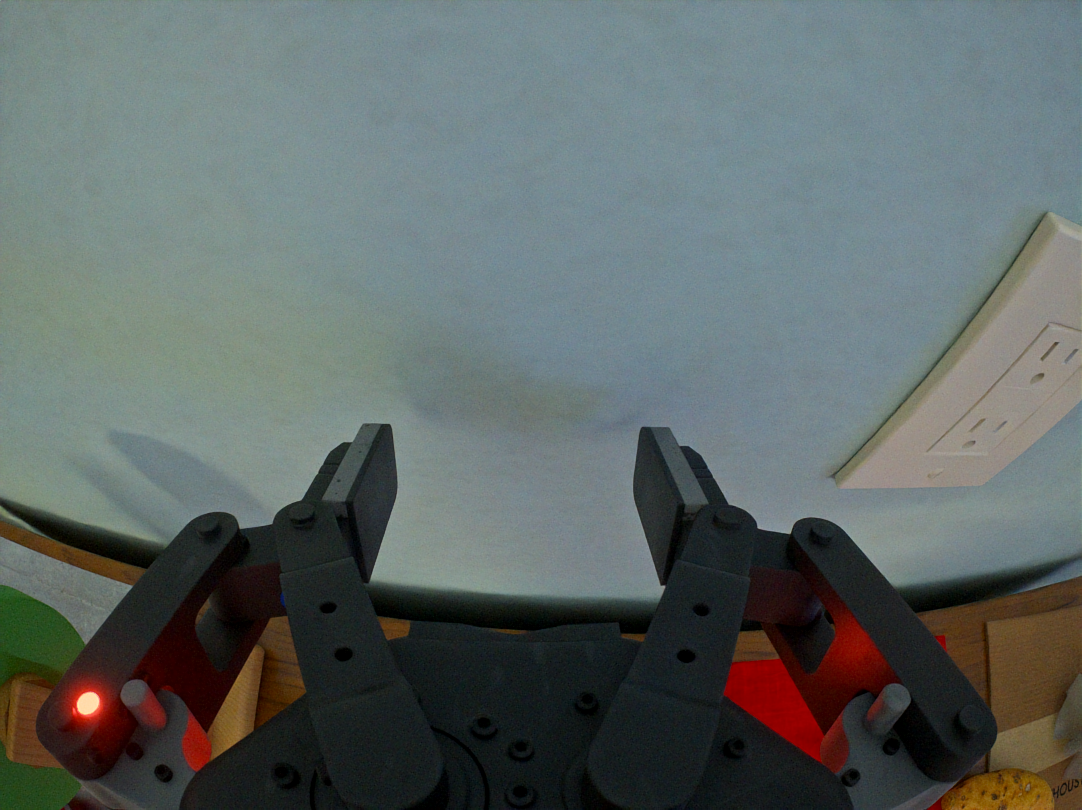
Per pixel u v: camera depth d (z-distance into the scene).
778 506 0.200
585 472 0.180
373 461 0.117
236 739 0.245
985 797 0.193
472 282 0.109
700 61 0.067
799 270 0.100
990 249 0.085
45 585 0.298
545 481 0.187
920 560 0.278
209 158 0.081
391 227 0.097
